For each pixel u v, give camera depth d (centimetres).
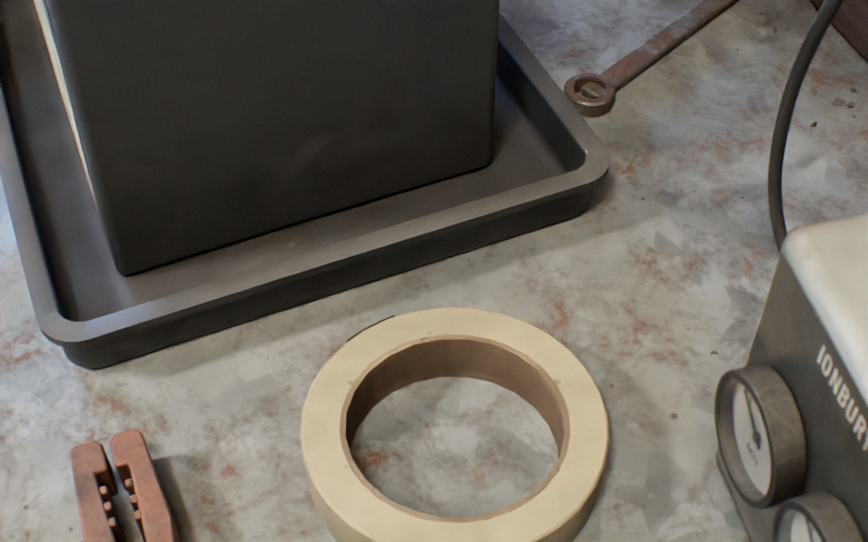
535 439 46.4
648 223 53.8
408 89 49.9
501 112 58.0
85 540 40.9
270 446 46.1
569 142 53.7
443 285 51.4
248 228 51.8
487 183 54.9
